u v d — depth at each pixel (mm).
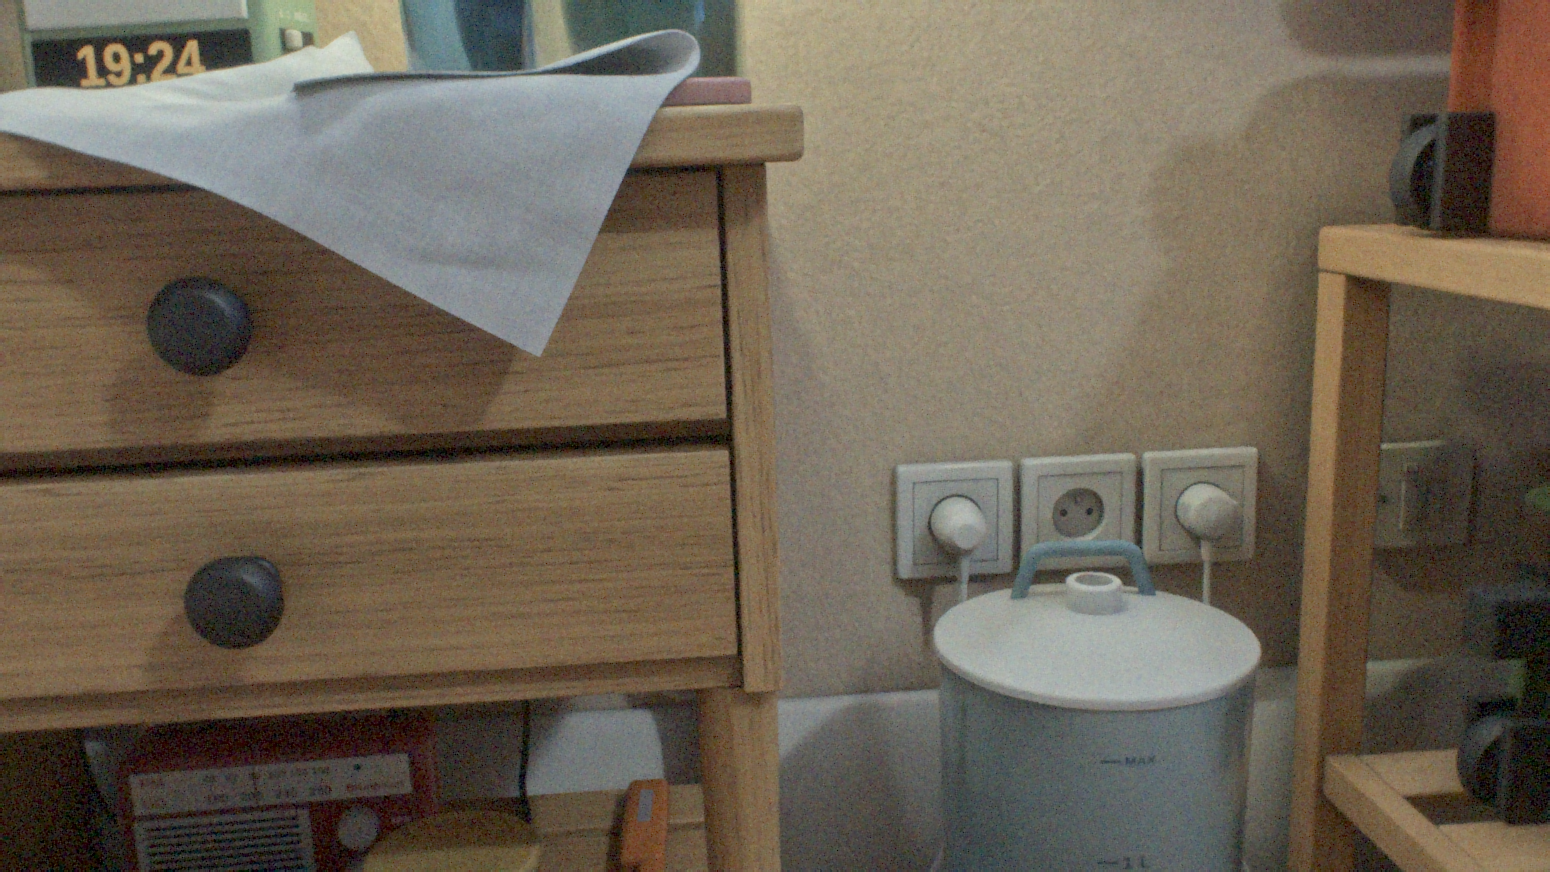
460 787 949
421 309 480
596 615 510
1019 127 897
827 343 918
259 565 471
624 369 491
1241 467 951
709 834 550
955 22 879
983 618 790
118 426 481
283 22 725
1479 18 757
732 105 455
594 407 493
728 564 509
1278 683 986
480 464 494
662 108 453
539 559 503
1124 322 931
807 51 876
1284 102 907
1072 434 945
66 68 730
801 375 922
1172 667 716
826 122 887
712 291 487
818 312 913
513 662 511
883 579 957
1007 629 765
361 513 494
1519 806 837
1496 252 708
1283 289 935
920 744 969
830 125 887
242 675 504
